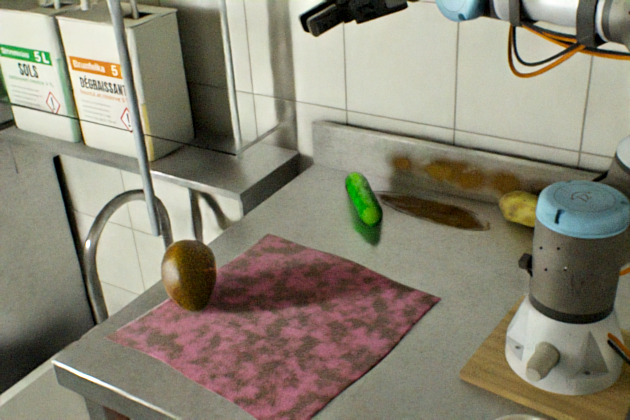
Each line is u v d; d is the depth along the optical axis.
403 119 1.253
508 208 1.118
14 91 1.505
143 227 1.754
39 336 1.874
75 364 0.901
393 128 1.271
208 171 1.346
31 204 1.763
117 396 0.864
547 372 0.772
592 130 1.094
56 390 1.814
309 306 0.980
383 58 1.220
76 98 1.418
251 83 1.388
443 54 1.162
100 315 1.473
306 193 1.256
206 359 0.897
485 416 0.798
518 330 0.841
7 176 1.689
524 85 1.117
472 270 1.037
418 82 1.207
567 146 1.125
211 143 1.453
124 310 0.992
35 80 1.454
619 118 1.066
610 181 0.806
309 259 1.077
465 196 1.217
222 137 1.476
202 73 1.440
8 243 1.731
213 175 1.331
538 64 0.752
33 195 1.763
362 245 1.106
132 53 1.289
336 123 1.328
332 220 1.174
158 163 1.384
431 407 0.813
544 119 1.125
